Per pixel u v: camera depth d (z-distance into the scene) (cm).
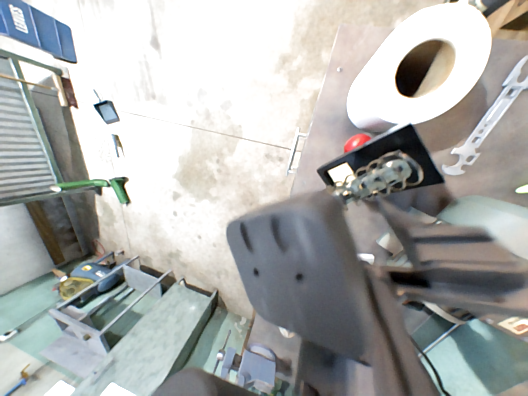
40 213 192.7
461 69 19.5
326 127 34.6
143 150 157.8
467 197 27.8
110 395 113.7
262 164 132.8
